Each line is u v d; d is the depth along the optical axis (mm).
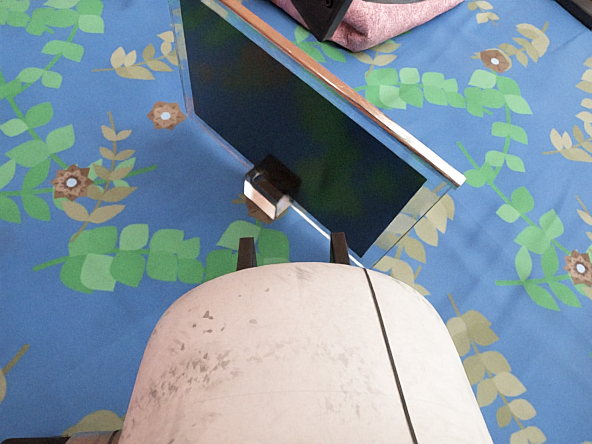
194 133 312
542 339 279
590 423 261
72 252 266
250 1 375
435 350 82
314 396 67
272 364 73
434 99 353
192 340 82
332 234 124
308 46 361
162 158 300
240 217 289
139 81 325
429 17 375
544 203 324
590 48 405
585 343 282
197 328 84
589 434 258
